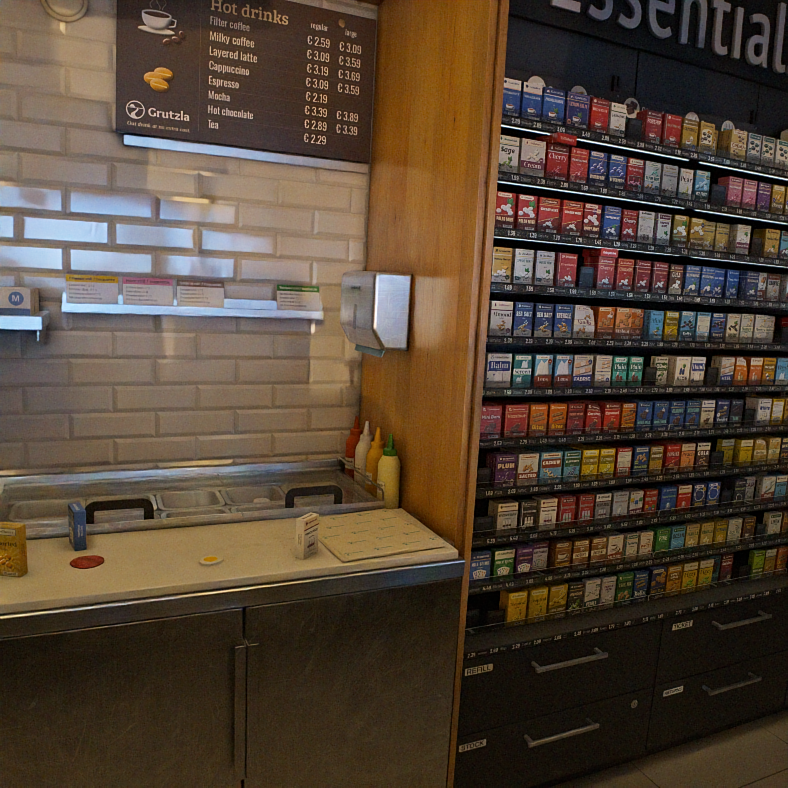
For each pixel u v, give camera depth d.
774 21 2.409
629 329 1.894
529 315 1.750
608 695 1.992
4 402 1.738
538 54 2.061
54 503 1.777
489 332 1.712
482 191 1.469
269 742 1.403
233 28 1.798
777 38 2.405
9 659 1.169
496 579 1.844
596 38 2.129
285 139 1.902
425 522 1.727
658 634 2.038
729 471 2.147
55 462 1.811
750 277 2.059
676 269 1.930
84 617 1.207
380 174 1.966
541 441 1.821
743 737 2.333
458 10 1.530
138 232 1.805
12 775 1.201
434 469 1.677
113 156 1.750
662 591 2.120
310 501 1.897
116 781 1.282
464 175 1.519
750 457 2.190
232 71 1.815
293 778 1.441
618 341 1.875
